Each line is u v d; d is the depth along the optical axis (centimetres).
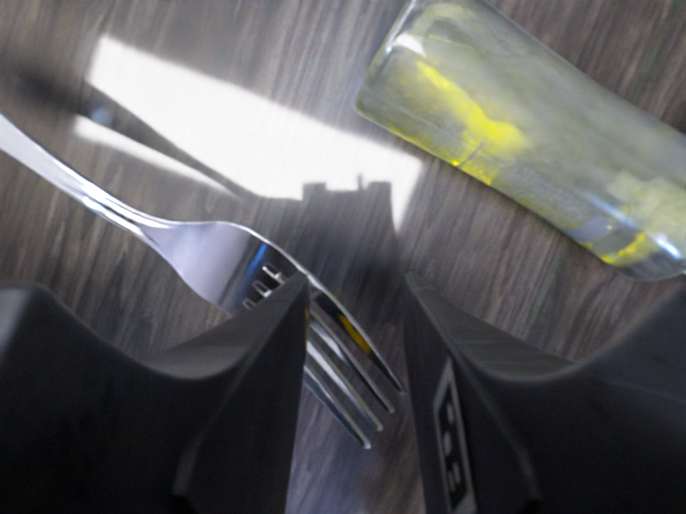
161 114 23.9
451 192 24.2
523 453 5.2
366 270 24.7
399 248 24.5
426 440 10.9
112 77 23.7
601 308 24.8
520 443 5.4
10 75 23.7
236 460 7.0
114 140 24.0
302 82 23.6
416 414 12.2
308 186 24.2
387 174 24.1
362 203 24.3
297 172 24.1
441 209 24.3
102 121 23.9
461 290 24.8
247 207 24.4
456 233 24.4
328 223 24.4
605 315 24.9
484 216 24.3
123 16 23.3
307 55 23.5
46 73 23.7
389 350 25.2
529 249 24.5
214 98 23.8
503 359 7.3
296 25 23.3
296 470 26.0
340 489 26.1
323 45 23.4
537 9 23.1
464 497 7.5
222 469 6.3
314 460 25.9
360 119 23.8
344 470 26.0
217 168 24.1
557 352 25.1
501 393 6.0
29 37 23.5
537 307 24.8
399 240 24.5
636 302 24.8
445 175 24.1
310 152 24.0
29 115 23.9
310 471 26.0
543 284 24.7
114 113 23.9
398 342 25.1
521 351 7.8
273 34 23.4
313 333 25.1
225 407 6.3
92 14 23.3
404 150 24.0
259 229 24.5
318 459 25.9
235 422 6.8
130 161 24.1
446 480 8.8
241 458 7.3
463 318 9.6
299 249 24.6
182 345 8.1
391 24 23.3
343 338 25.1
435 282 24.7
